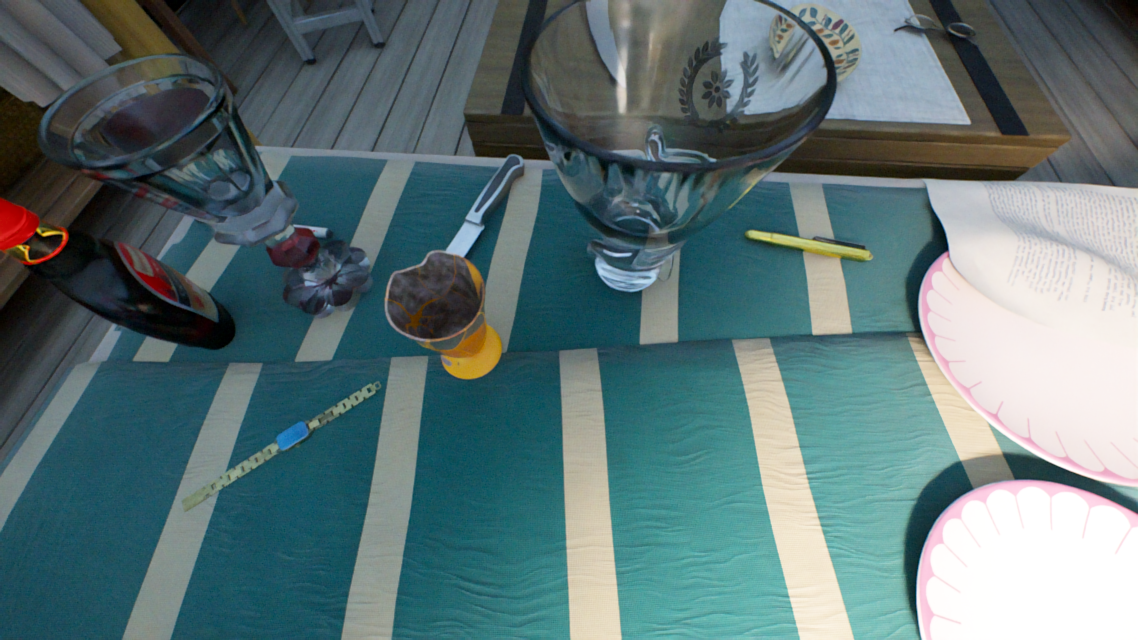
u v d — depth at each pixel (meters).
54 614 0.267
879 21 0.729
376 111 1.353
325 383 0.335
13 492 0.297
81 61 0.364
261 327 0.363
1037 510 0.264
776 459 0.298
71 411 0.328
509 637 0.255
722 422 0.311
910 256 0.375
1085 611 0.247
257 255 0.400
